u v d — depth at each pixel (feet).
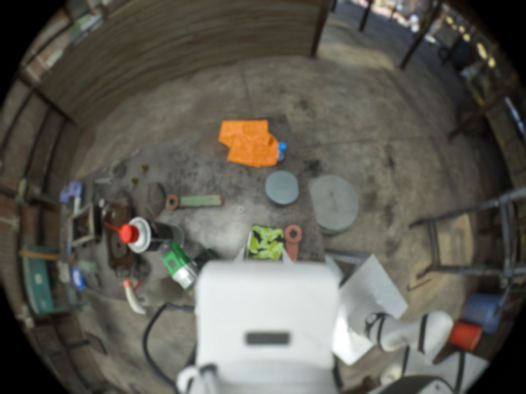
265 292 0.199
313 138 5.314
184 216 1.856
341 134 5.380
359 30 8.648
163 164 2.042
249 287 0.201
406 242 4.349
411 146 5.357
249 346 0.178
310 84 6.083
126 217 1.829
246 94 5.901
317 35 5.325
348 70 6.552
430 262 4.080
